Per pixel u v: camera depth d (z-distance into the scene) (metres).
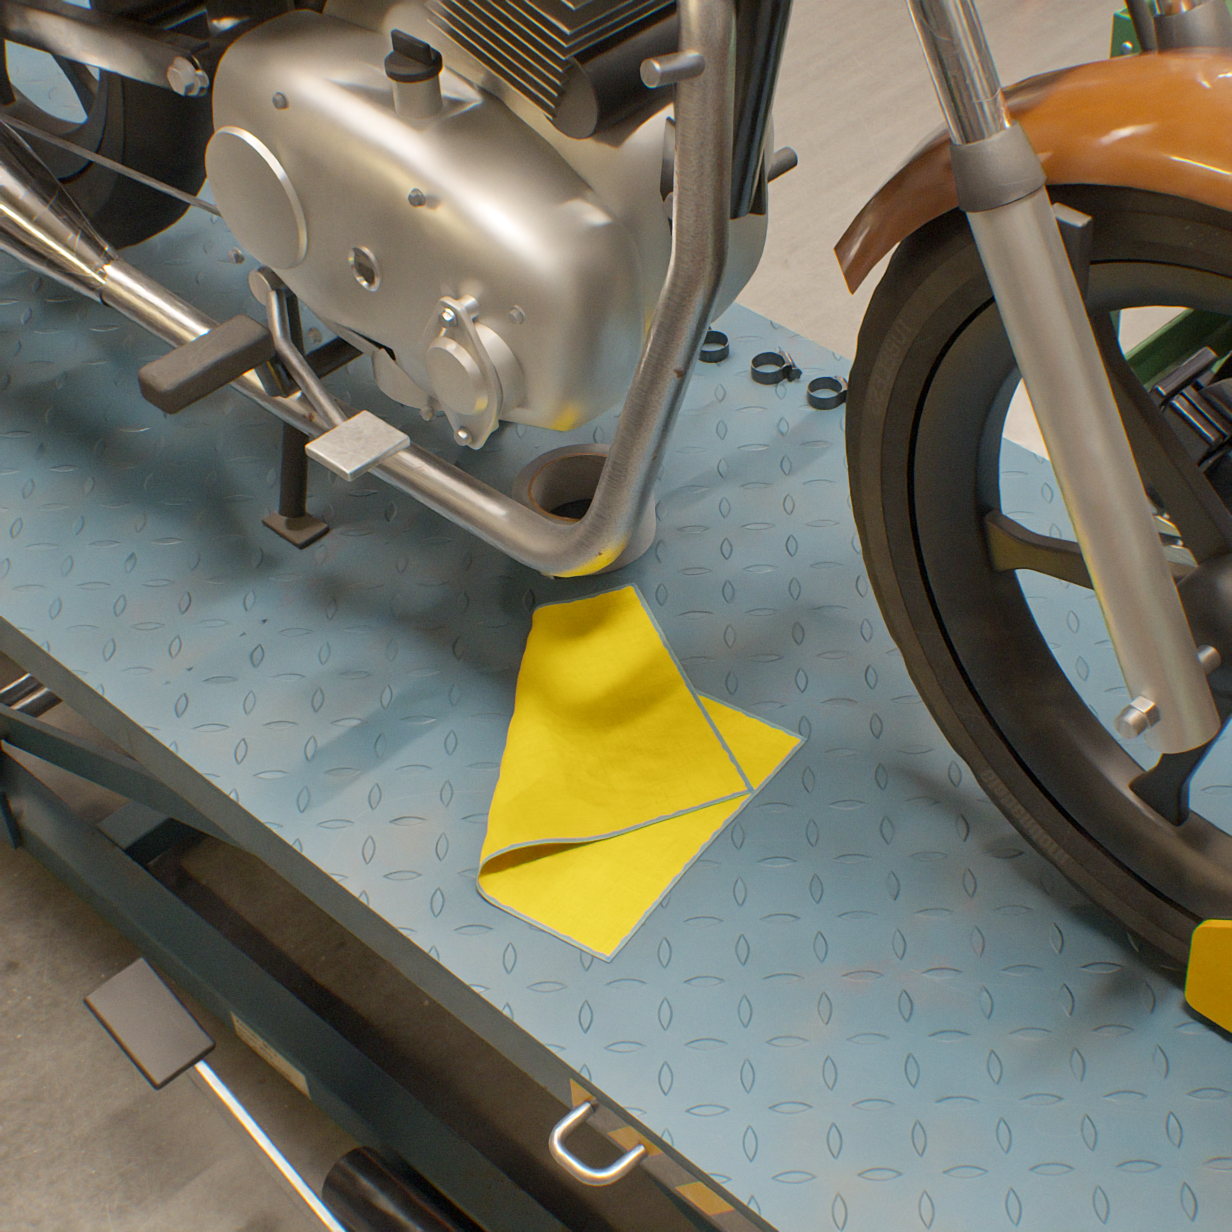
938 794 1.671
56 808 2.419
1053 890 1.598
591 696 1.759
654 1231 2.077
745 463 1.961
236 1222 2.111
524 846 1.627
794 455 1.965
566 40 1.433
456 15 1.508
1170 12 1.275
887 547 1.510
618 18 1.453
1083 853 1.530
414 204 1.492
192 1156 2.167
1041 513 1.890
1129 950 1.556
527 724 1.713
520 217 1.493
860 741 1.714
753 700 1.753
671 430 1.490
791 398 2.023
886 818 1.657
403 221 1.517
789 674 1.771
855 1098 1.483
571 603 1.841
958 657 1.613
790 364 2.036
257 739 1.756
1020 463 1.938
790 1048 1.515
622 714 1.747
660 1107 1.488
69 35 1.783
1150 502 1.454
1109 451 1.242
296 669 1.810
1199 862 1.482
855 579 1.845
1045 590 1.822
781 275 3.158
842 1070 1.500
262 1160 1.960
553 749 1.696
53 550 1.935
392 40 1.516
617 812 1.674
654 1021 1.538
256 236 1.642
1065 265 1.214
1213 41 1.271
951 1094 1.481
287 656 1.821
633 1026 1.536
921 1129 1.463
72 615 1.873
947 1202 1.423
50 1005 2.310
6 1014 2.305
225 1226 2.109
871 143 3.390
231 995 2.223
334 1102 2.134
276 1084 2.222
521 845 1.627
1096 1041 1.504
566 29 1.422
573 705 1.746
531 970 1.576
